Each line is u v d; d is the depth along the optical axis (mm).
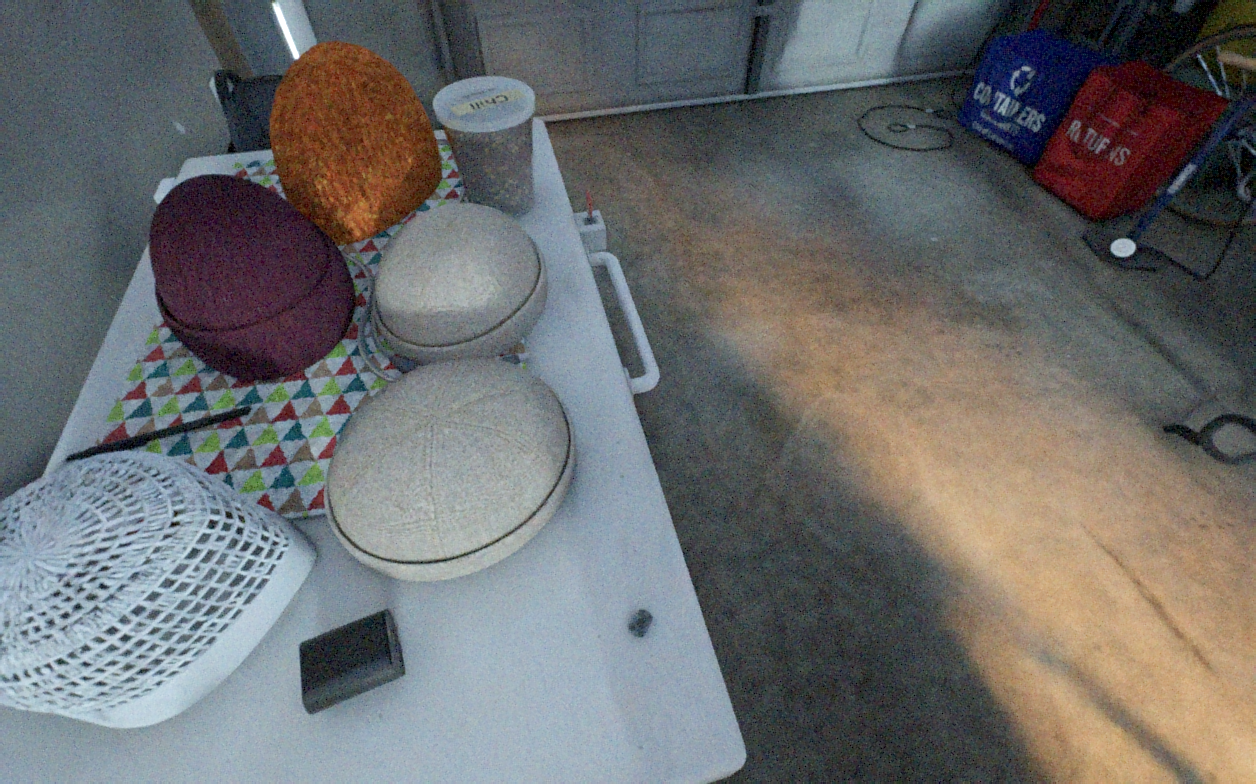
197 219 479
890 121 2712
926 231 2167
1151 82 2111
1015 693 1172
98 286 750
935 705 1157
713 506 1436
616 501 488
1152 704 1162
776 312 1880
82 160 765
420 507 400
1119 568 1342
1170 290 1966
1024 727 1134
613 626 423
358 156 641
